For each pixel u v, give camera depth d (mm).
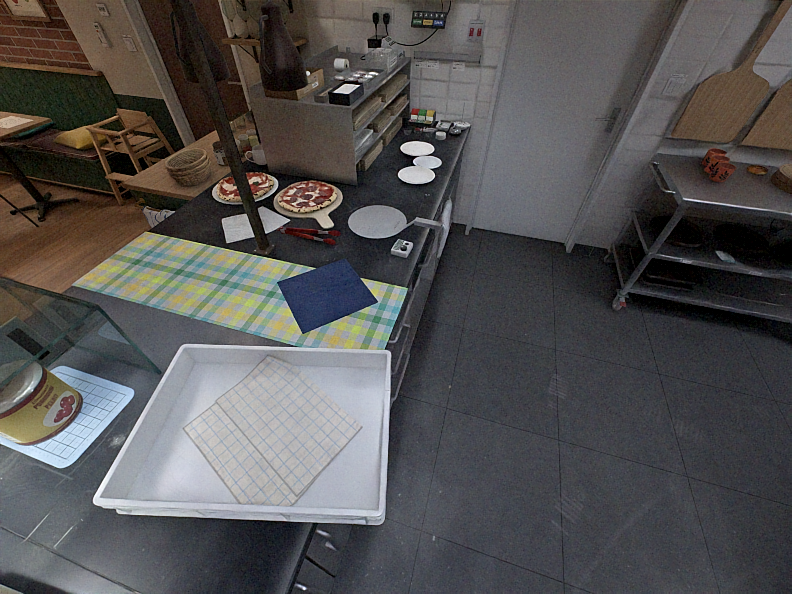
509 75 2217
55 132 3455
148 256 1362
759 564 1411
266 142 1754
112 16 2612
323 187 1725
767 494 1592
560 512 1539
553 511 1541
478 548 1445
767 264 1987
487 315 2362
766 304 2172
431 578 1376
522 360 2105
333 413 892
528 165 2574
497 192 2794
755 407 1894
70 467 811
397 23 2113
